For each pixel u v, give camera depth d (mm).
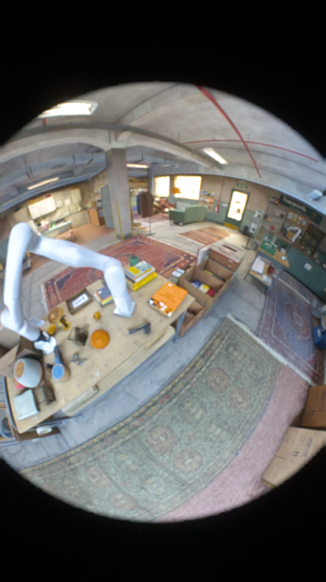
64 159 1327
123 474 410
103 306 780
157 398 970
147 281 911
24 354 401
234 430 668
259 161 1326
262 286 2052
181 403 930
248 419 711
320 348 966
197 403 918
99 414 823
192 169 4040
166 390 1023
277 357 1104
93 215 4650
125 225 3068
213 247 1676
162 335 1201
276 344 1230
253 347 1254
